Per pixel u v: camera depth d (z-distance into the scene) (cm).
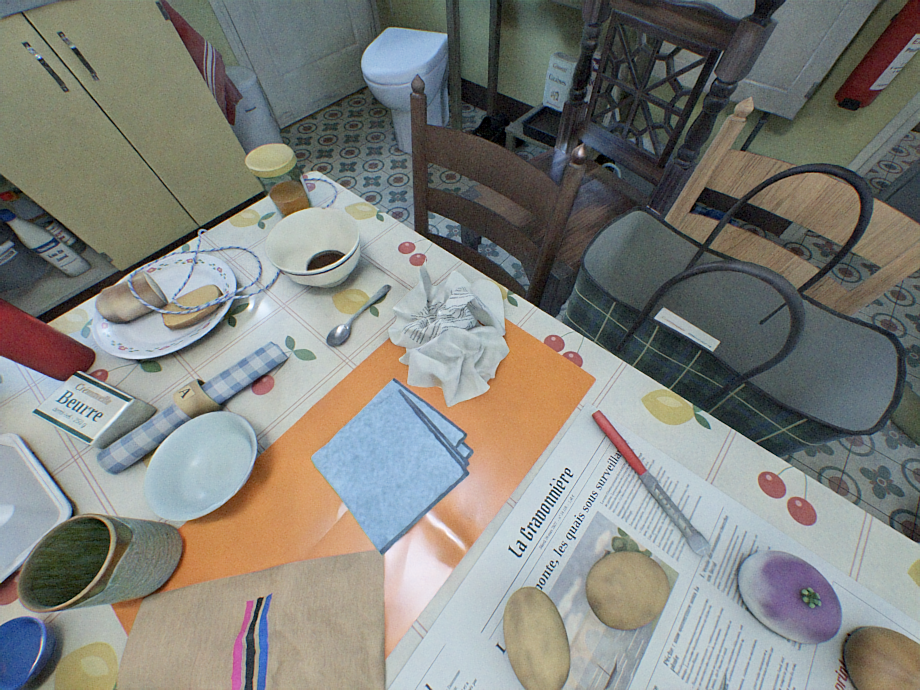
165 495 37.4
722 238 68.6
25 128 106.8
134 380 48.2
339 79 224.6
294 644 33.4
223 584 35.6
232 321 53.0
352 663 32.4
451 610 35.1
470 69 212.4
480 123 204.8
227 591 35.4
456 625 34.5
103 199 128.8
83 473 42.1
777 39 115.3
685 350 51.0
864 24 113.0
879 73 109.7
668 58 87.6
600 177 117.7
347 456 41.8
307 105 218.6
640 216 63.5
